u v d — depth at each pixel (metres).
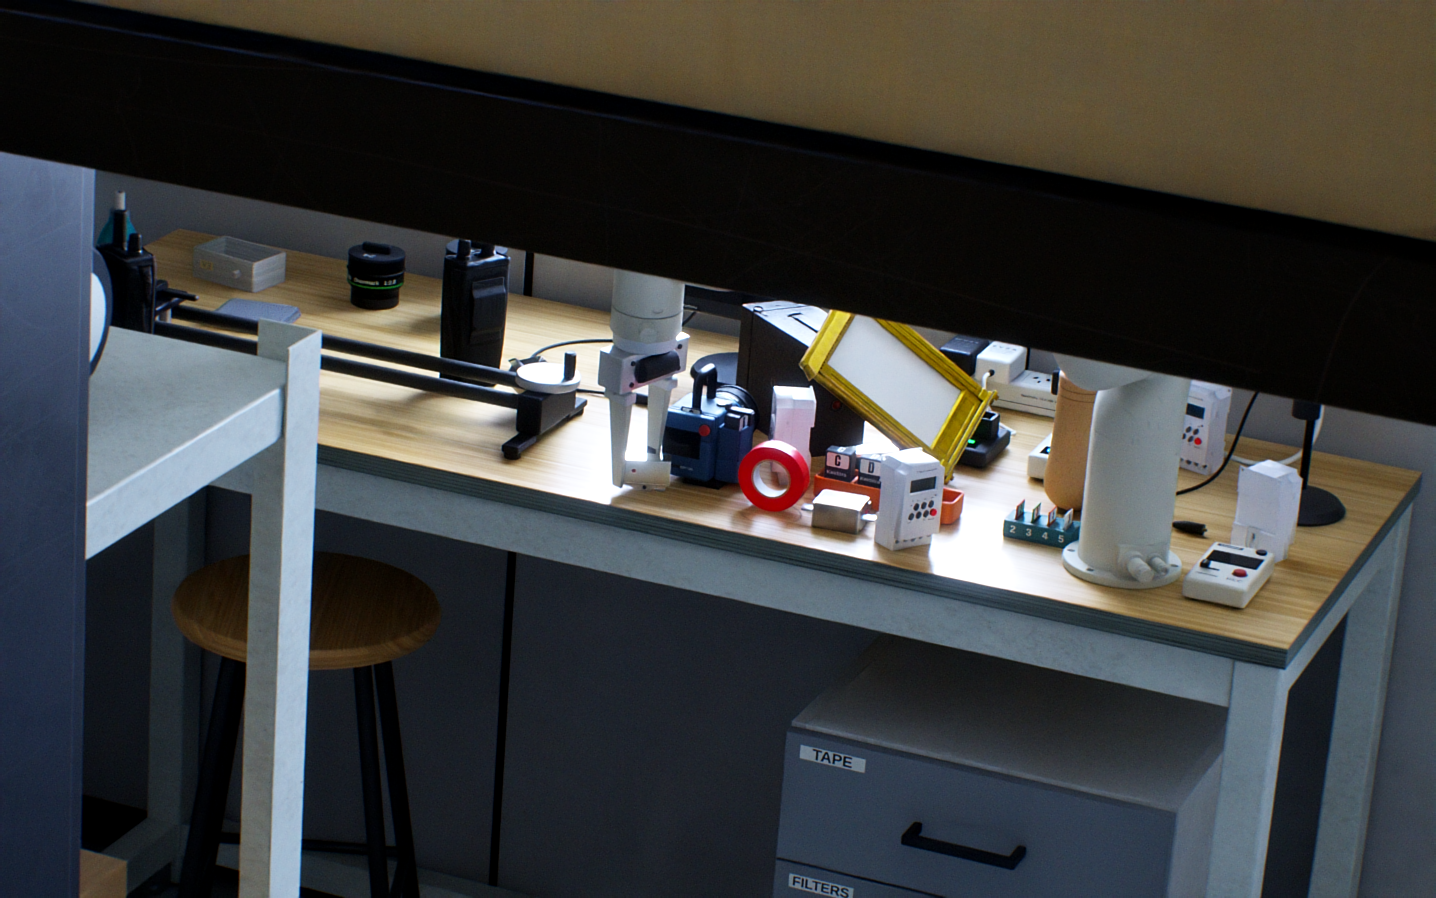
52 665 1.653
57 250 1.591
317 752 5.479
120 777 5.612
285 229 5.258
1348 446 4.810
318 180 1.399
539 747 5.347
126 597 5.520
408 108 1.377
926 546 4.441
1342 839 4.886
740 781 5.250
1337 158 1.273
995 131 1.313
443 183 1.381
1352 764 4.852
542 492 4.518
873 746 4.540
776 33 1.331
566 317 5.072
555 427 4.705
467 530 4.582
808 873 4.606
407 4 1.377
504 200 1.374
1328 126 1.271
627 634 5.248
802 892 4.616
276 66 1.391
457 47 1.375
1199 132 1.287
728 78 1.342
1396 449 4.789
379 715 5.424
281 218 5.256
